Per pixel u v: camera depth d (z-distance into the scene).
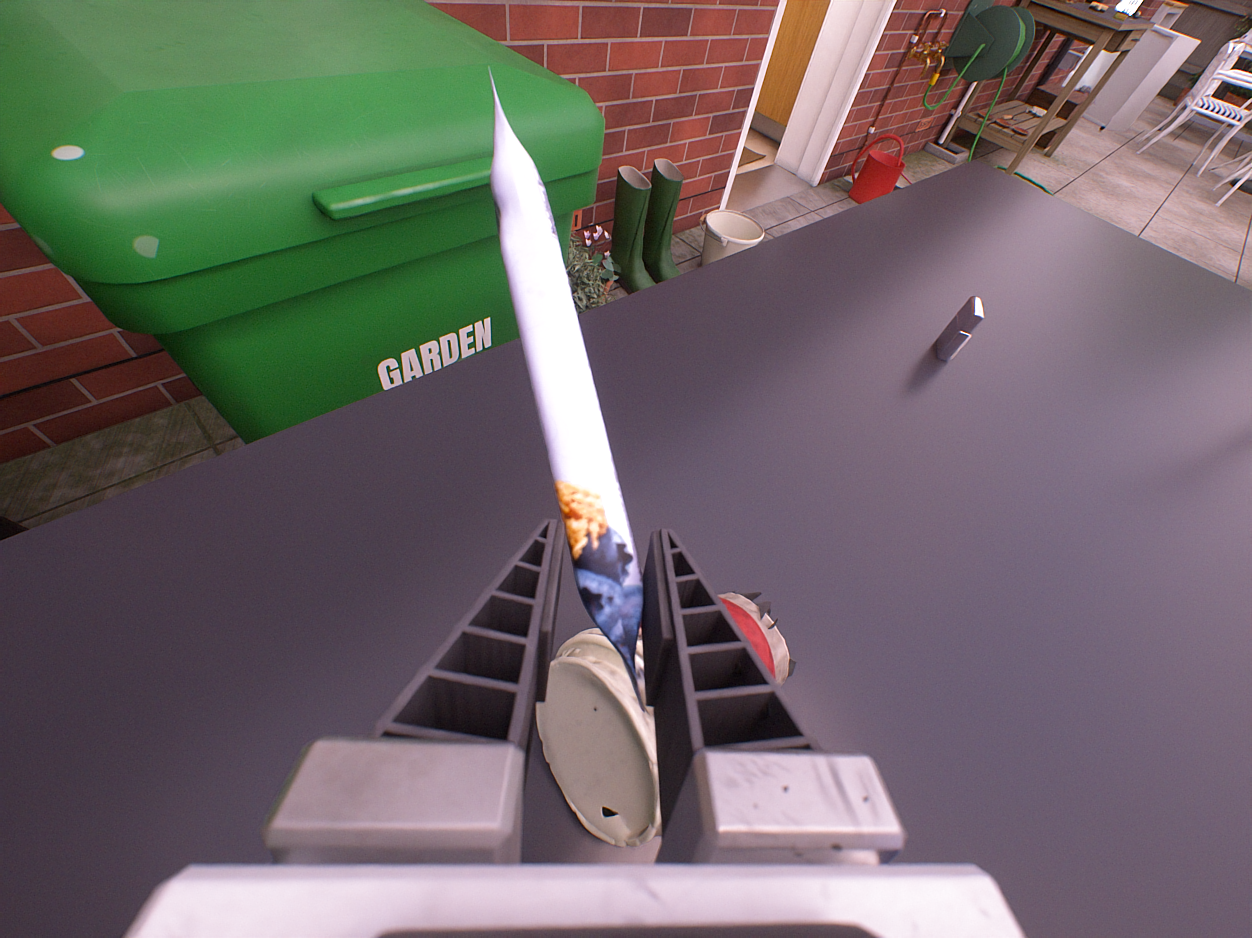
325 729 0.232
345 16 0.478
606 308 0.468
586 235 1.533
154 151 0.303
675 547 0.112
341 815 0.053
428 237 0.448
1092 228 0.860
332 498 0.302
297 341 0.442
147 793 0.208
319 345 0.460
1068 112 3.969
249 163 0.328
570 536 0.114
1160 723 0.312
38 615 0.239
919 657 0.309
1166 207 3.822
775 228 2.377
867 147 2.663
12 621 0.235
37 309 0.928
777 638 0.270
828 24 2.389
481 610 0.087
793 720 0.076
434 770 0.058
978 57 2.741
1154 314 0.688
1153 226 3.477
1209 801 0.288
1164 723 0.312
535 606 0.089
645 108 1.608
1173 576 0.391
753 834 0.058
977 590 0.349
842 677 0.293
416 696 0.072
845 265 0.609
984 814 0.261
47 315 0.943
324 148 0.355
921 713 0.288
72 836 0.196
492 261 0.545
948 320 0.573
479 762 0.060
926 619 0.327
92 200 0.284
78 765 0.209
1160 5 5.976
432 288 0.510
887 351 0.511
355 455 0.323
